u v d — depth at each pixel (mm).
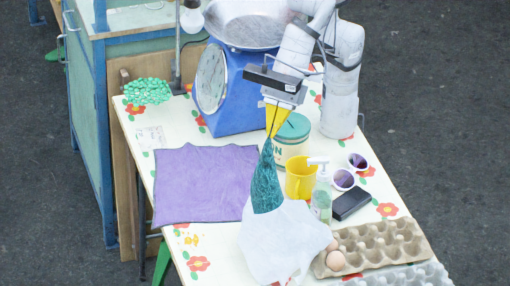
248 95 3654
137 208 4205
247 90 3643
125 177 4193
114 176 4190
